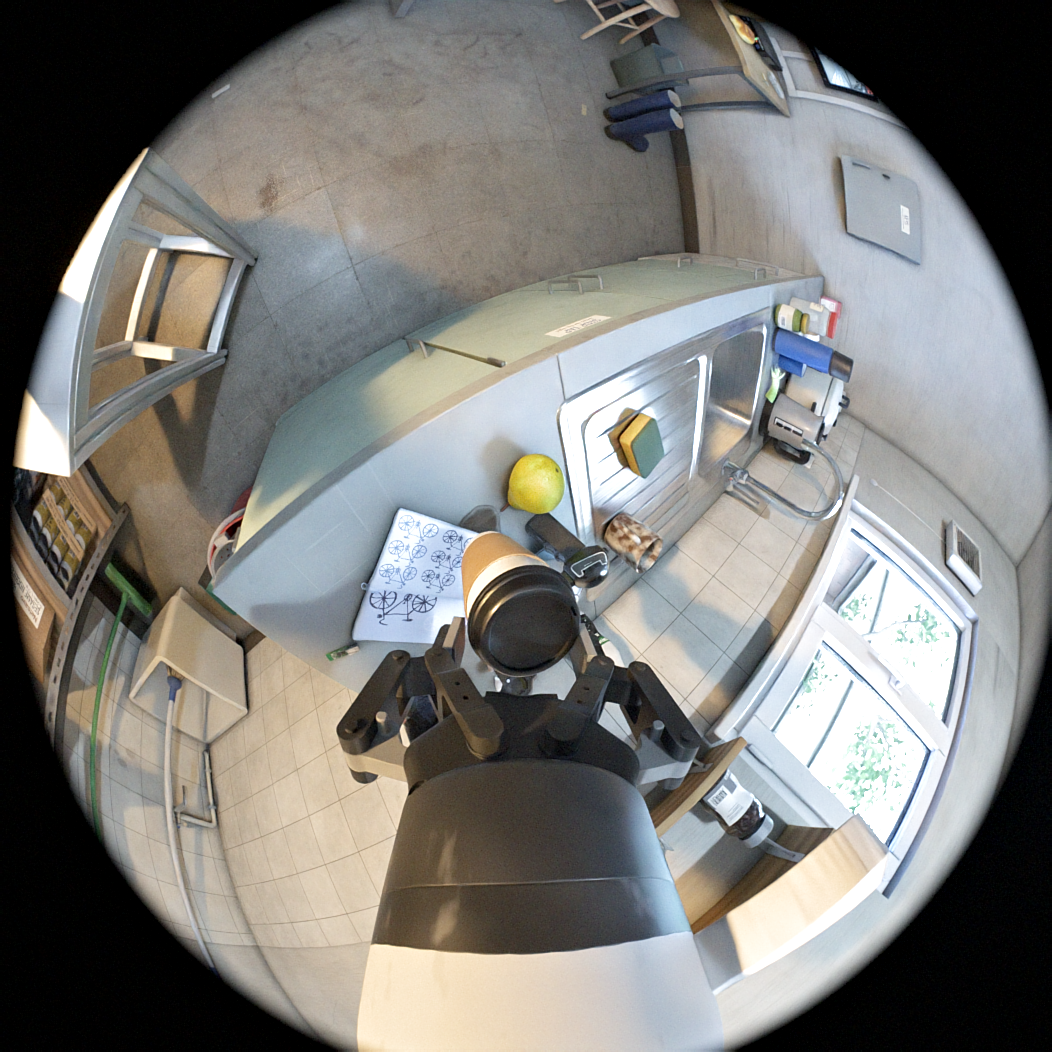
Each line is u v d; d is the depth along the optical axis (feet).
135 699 1.225
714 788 1.227
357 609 1.167
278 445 1.665
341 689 2.612
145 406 0.691
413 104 1.342
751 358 2.352
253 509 1.140
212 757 2.052
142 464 1.552
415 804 0.187
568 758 0.297
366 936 0.970
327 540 0.956
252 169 0.907
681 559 2.775
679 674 2.137
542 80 1.583
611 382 1.351
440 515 1.202
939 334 1.231
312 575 0.973
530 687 1.509
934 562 1.659
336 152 1.357
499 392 1.082
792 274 2.671
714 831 1.339
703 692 1.994
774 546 2.572
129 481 1.455
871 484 2.624
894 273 1.463
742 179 2.542
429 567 1.241
